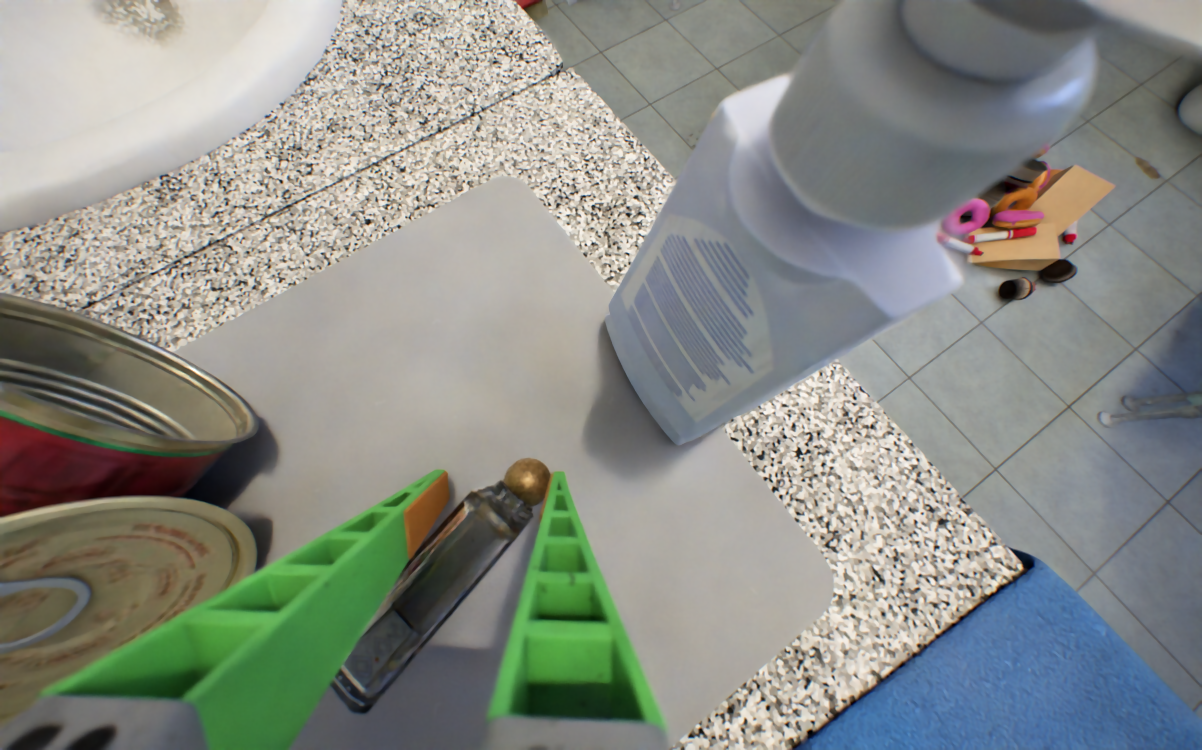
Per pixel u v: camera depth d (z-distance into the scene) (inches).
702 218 3.39
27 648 4.54
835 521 6.50
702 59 52.80
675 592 6.12
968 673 5.73
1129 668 5.64
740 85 51.52
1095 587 35.07
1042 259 41.25
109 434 4.26
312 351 7.23
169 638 2.55
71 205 8.08
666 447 6.74
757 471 6.73
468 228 7.96
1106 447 38.50
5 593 4.11
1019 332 41.85
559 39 53.85
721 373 4.16
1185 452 38.35
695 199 3.40
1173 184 47.13
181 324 7.49
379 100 9.03
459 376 7.09
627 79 51.84
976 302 42.84
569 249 7.82
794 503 6.58
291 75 8.93
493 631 5.97
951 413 39.44
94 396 6.22
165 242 7.99
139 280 7.78
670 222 3.91
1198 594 34.92
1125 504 37.03
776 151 2.23
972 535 6.44
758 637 5.95
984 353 41.20
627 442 6.76
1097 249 44.65
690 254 3.74
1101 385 40.23
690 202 3.48
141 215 8.17
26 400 3.83
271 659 2.53
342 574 3.25
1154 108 50.41
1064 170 43.88
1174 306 42.68
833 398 7.08
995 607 6.02
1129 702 5.56
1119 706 5.57
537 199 8.15
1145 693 5.56
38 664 4.67
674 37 53.94
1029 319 42.27
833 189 2.02
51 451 4.01
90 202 8.18
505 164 8.53
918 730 5.53
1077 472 37.84
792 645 6.01
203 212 8.19
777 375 3.44
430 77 9.22
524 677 2.48
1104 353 41.19
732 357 3.84
